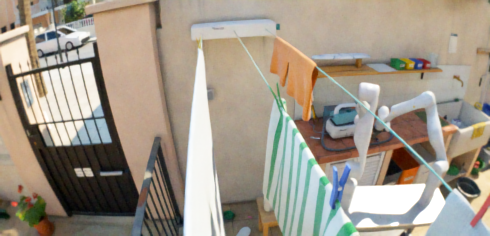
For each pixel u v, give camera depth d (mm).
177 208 2112
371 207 1382
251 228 2176
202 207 475
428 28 1966
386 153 1799
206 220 512
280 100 593
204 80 1205
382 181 1939
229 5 1689
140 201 1260
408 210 1302
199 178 501
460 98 2415
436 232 323
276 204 692
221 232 1138
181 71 1840
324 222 384
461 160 2378
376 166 1856
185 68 1835
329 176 1806
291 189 547
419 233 1843
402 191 1459
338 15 1821
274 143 684
